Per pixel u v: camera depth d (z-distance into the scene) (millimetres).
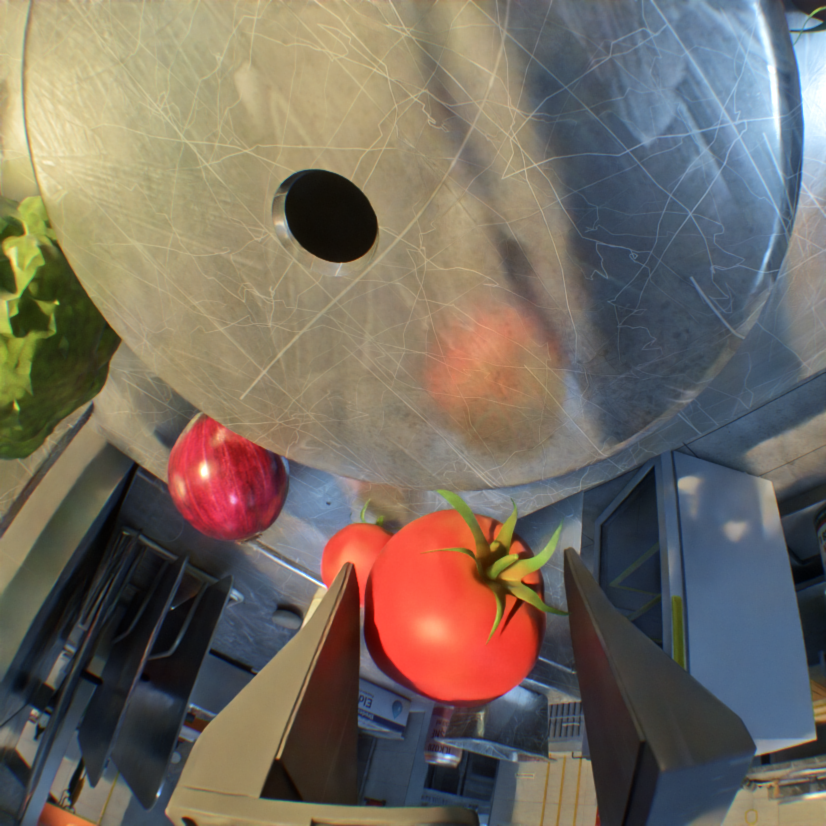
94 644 982
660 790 76
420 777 3583
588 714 124
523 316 140
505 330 145
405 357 158
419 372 161
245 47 100
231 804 69
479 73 100
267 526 285
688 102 96
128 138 118
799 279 187
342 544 313
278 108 110
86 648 402
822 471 1526
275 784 78
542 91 100
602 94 98
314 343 160
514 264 130
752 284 121
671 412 157
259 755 80
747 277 120
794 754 1832
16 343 162
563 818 2443
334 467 205
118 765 515
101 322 205
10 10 145
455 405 168
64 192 133
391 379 165
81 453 368
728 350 138
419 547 143
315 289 145
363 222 204
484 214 122
